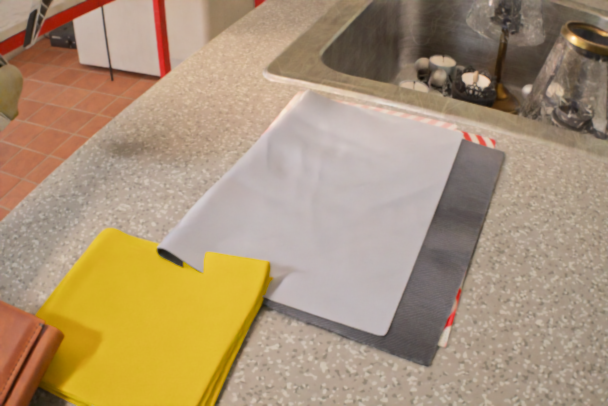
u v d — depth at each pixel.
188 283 0.357
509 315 0.345
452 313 0.346
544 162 0.471
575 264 0.378
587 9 0.804
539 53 0.878
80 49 2.510
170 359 0.313
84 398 0.287
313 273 0.367
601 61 0.500
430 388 0.306
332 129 0.492
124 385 0.297
